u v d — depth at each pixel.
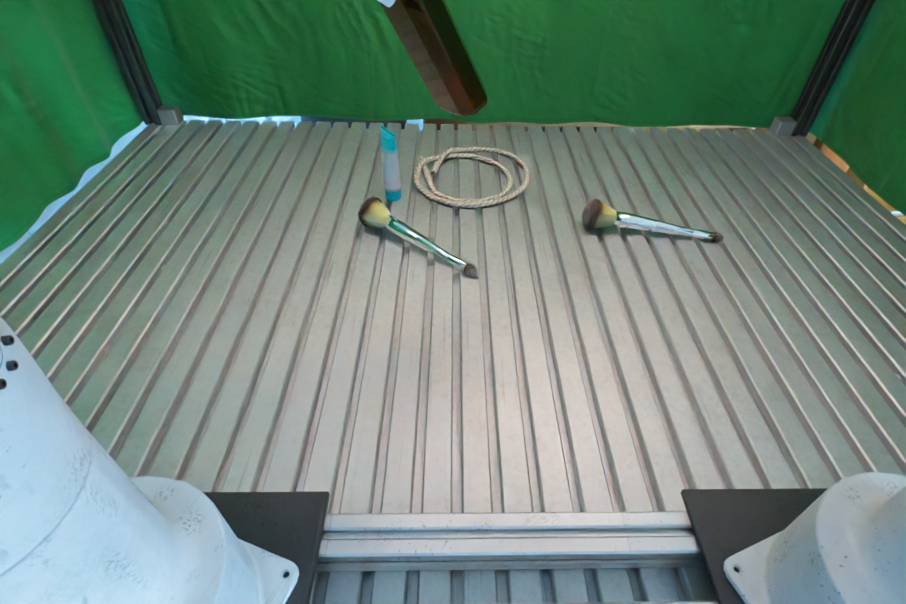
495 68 0.883
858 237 0.703
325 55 0.867
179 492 0.293
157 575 0.240
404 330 0.547
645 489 0.420
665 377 0.509
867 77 0.822
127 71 0.838
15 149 0.650
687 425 0.467
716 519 0.366
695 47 0.865
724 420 0.473
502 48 0.863
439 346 0.531
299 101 0.927
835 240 0.701
